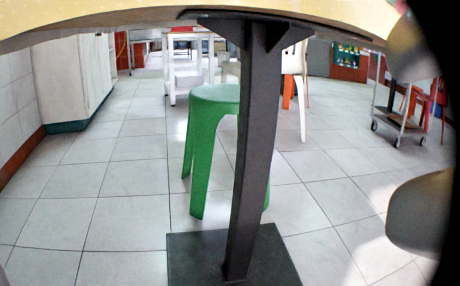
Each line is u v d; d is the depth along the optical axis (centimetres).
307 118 195.3
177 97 247.0
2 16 8.2
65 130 180.5
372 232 81.5
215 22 39.7
